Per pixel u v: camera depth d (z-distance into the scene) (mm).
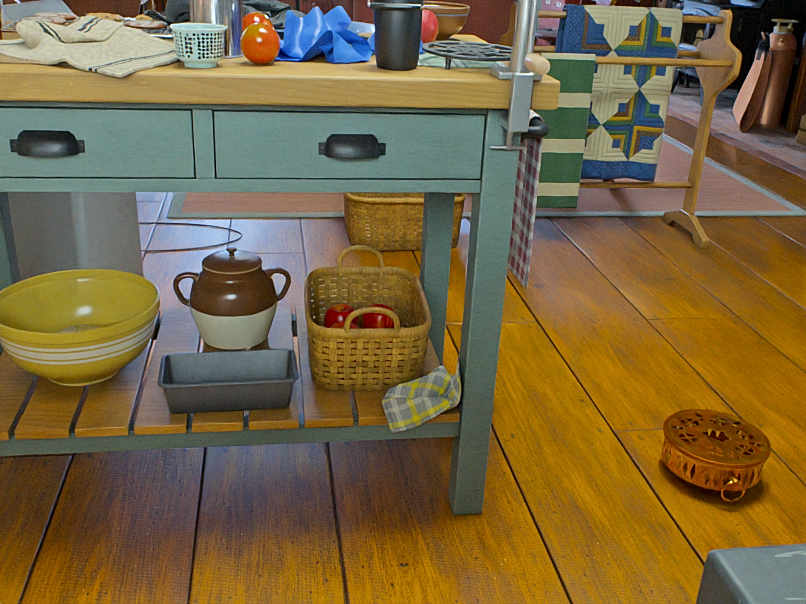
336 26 1373
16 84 1198
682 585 1538
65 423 1497
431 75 1306
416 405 1567
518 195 1596
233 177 1353
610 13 2967
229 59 1363
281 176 1363
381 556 1573
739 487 1750
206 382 1512
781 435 2027
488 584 1517
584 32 2967
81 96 1217
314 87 1260
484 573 1543
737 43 5918
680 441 1789
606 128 3124
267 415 1551
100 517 1638
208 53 1254
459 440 1622
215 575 1507
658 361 2355
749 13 5844
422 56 1474
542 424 2022
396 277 1885
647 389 2206
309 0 9281
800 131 5058
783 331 2577
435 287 1976
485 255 1468
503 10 3200
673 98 6348
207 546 1576
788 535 1683
